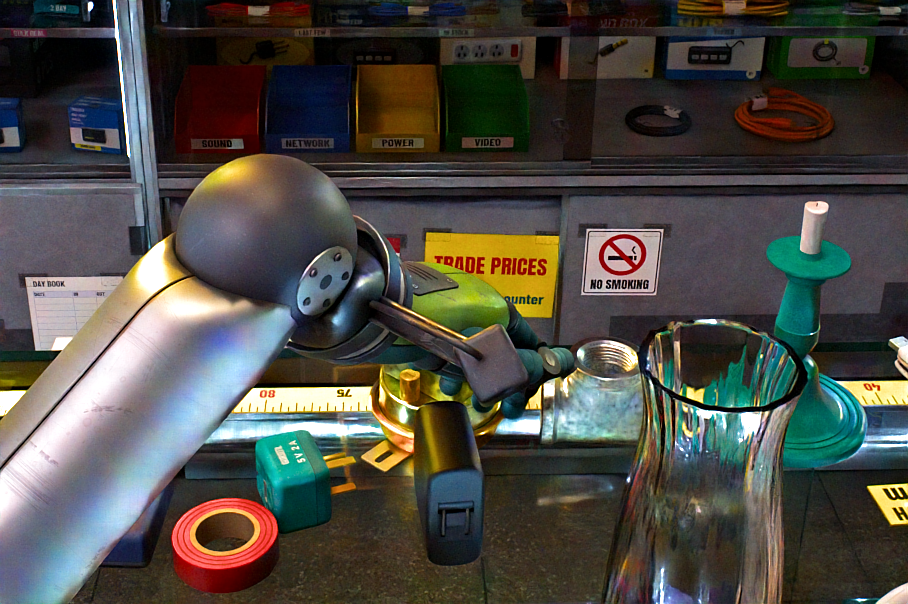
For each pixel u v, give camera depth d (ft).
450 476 2.233
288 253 1.637
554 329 6.866
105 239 6.463
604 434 2.576
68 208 6.383
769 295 6.822
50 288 6.568
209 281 1.657
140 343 1.591
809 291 2.562
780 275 6.772
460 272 2.186
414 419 2.563
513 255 6.725
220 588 2.250
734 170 6.480
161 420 1.585
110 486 1.562
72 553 1.550
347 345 1.840
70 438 1.552
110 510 1.570
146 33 6.094
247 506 2.379
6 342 6.699
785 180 6.514
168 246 1.713
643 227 6.624
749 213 6.610
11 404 2.750
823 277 2.491
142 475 1.586
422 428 2.355
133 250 6.490
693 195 6.555
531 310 6.872
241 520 2.366
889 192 6.562
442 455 2.267
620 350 2.619
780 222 6.638
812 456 2.579
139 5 6.014
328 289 1.704
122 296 1.640
